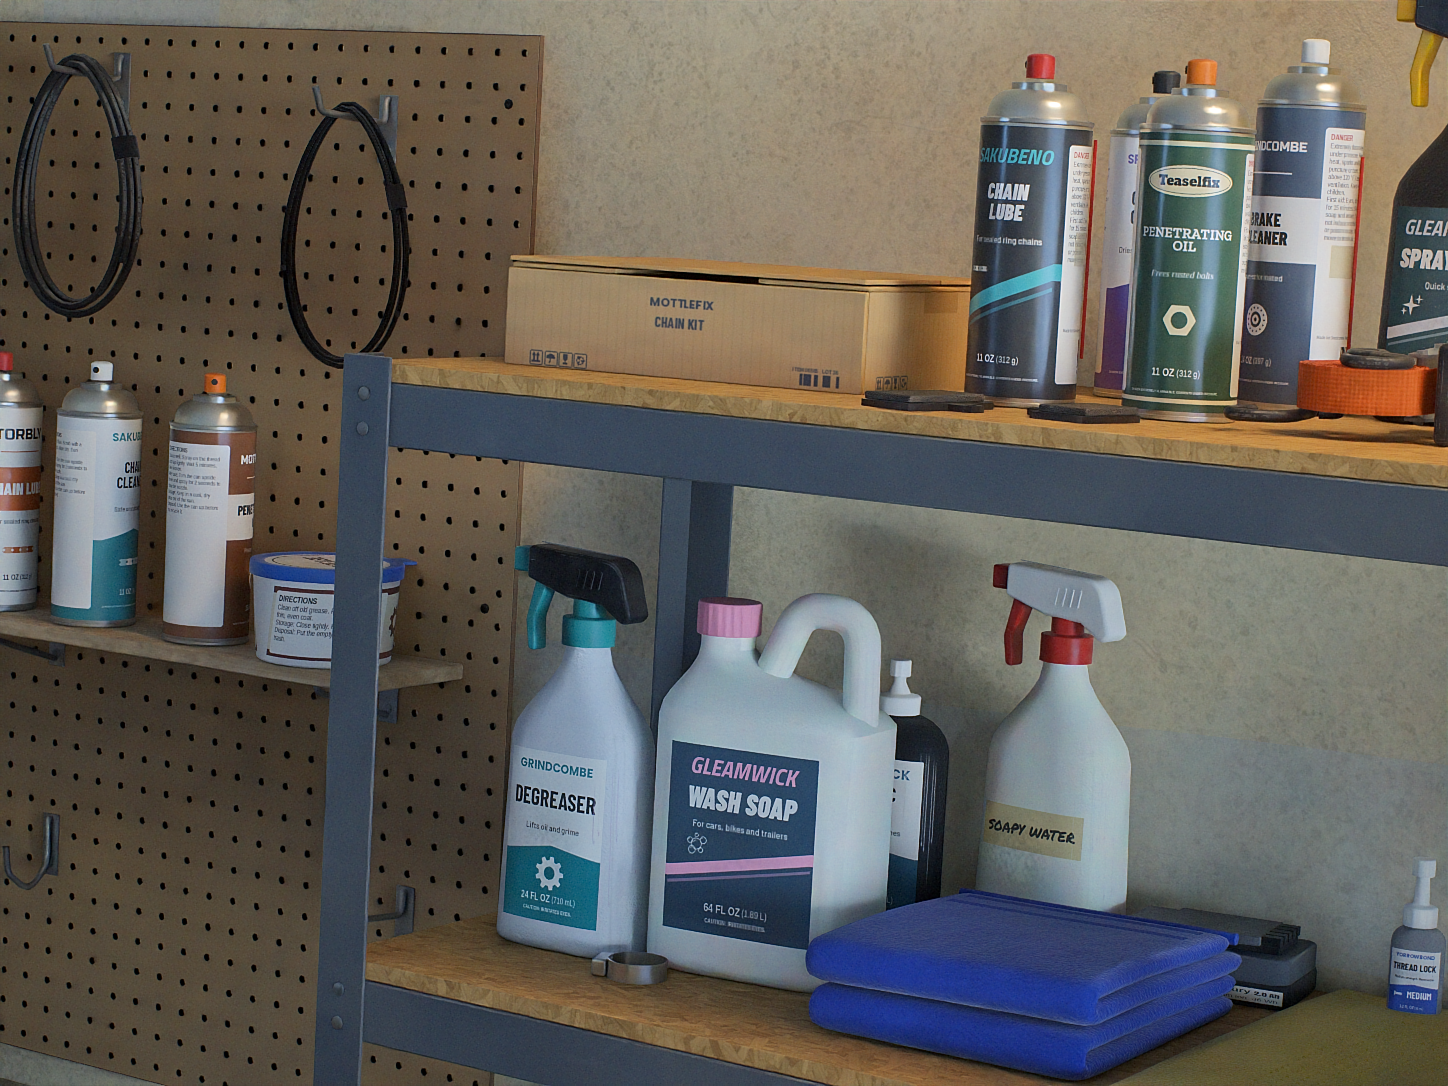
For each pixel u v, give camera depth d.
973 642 2.320
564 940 2.150
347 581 2.091
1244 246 1.917
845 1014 1.973
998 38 2.281
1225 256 1.905
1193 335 1.905
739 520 2.422
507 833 2.177
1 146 2.778
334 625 2.099
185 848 2.710
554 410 1.998
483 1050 2.057
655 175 2.445
